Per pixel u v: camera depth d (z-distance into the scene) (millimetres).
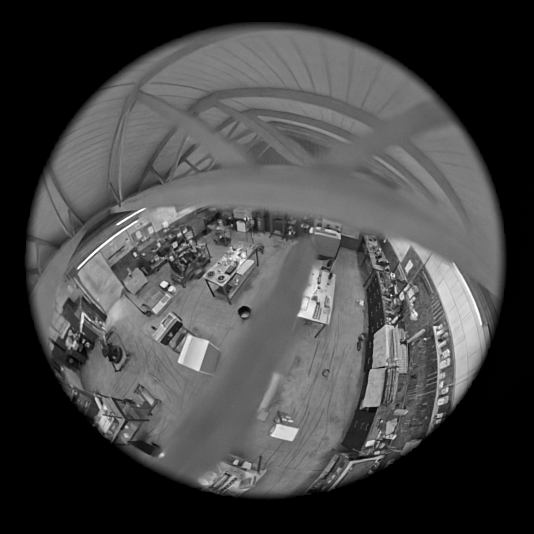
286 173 415
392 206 310
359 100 432
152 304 3215
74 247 589
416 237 306
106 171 1050
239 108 1581
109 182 1315
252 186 496
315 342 2669
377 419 552
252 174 463
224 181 526
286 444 864
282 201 488
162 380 1736
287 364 2332
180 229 5455
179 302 3568
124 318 2787
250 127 1178
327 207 430
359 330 2709
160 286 3659
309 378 2034
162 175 3505
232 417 172
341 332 2765
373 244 4177
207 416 164
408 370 985
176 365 2131
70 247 463
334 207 418
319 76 321
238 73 423
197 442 88
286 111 1508
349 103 568
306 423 1232
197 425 135
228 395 221
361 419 833
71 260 1211
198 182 569
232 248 4171
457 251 182
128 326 2612
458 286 574
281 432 732
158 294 3587
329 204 420
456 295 583
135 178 2322
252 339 351
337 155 328
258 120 1841
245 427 174
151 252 4215
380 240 4248
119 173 938
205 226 7094
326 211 440
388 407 641
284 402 1672
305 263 622
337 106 671
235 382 252
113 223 2678
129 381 1336
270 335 360
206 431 125
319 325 2602
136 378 1503
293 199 466
